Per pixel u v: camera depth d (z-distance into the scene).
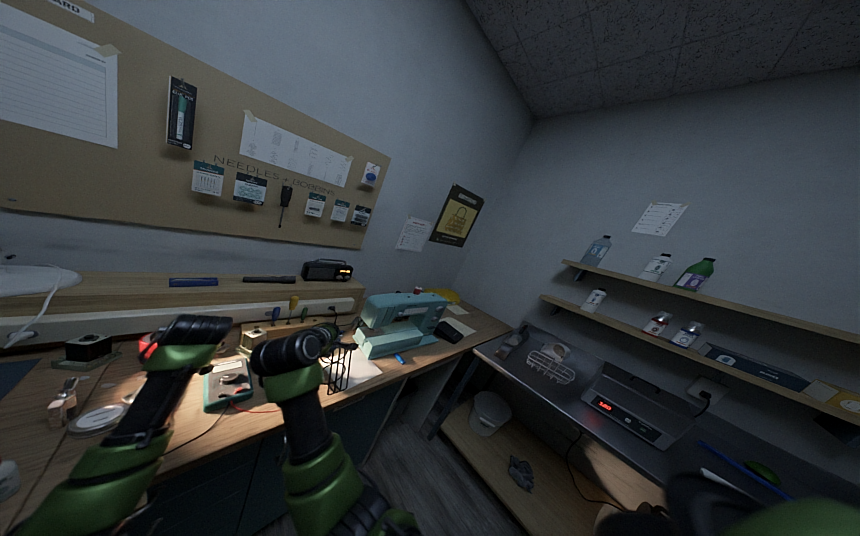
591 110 1.333
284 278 0.871
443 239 1.563
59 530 0.230
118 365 0.536
